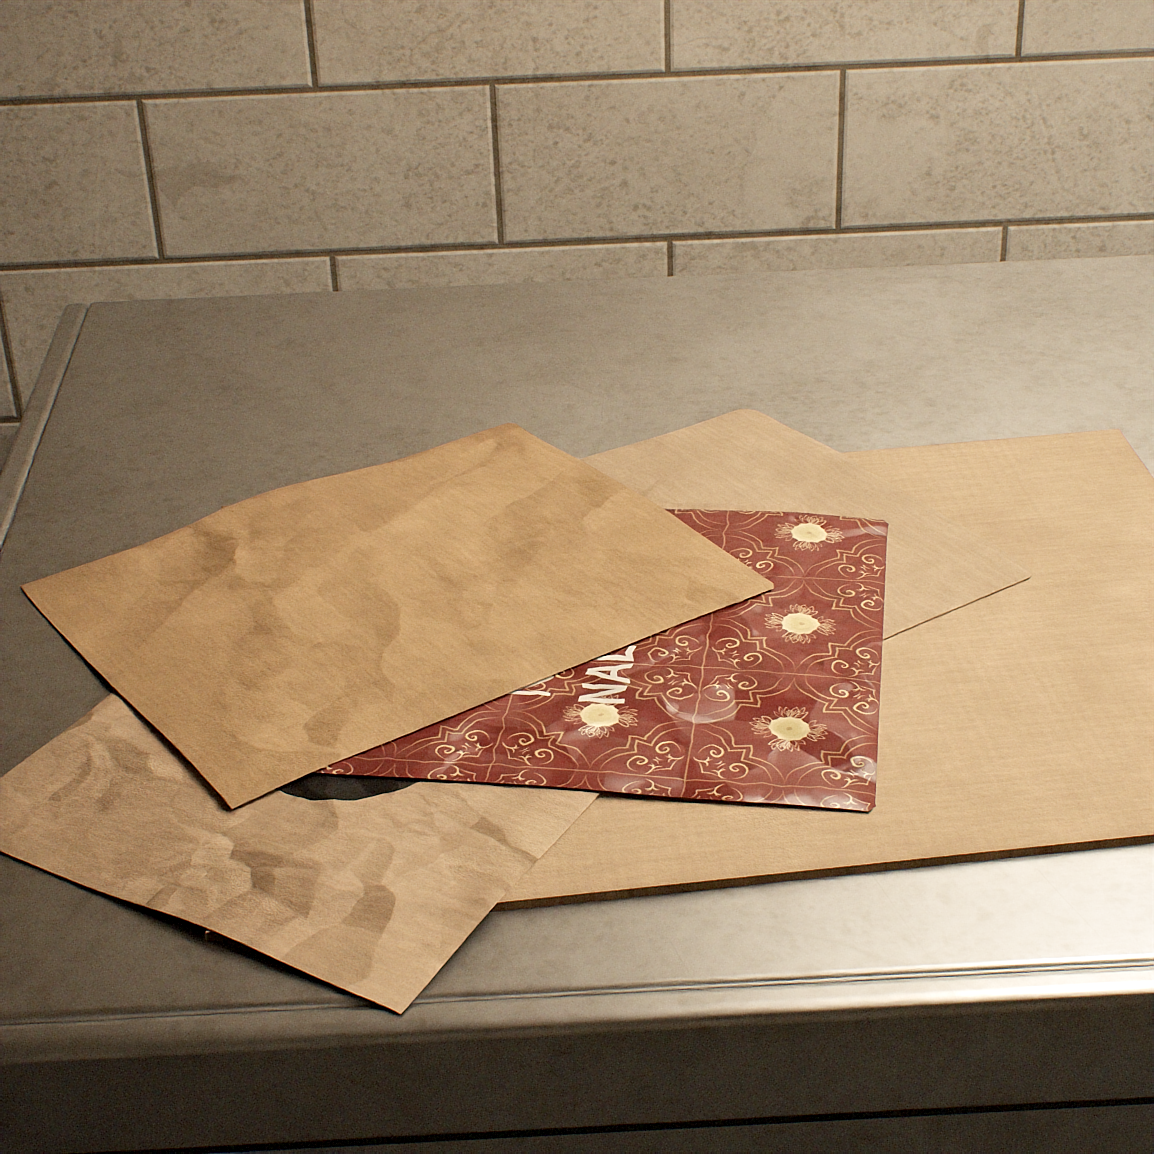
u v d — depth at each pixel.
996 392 1.086
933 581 0.928
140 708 0.865
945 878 0.772
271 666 0.880
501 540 0.959
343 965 0.738
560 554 0.948
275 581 0.935
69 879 0.784
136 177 1.276
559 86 1.258
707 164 1.287
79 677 0.895
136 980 0.740
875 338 1.141
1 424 1.356
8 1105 0.725
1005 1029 0.726
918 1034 0.726
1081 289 1.185
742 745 0.830
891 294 1.187
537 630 0.897
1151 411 1.064
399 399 1.098
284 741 0.835
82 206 1.284
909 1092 0.740
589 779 0.812
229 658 0.887
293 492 1.005
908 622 0.902
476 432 1.066
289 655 0.886
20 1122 0.729
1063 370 1.104
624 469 1.019
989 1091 0.741
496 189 1.289
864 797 0.802
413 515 0.979
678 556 0.944
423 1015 0.721
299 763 0.822
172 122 1.260
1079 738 0.833
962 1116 0.747
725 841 0.787
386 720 0.845
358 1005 0.730
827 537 0.956
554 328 1.163
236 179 1.279
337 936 0.749
